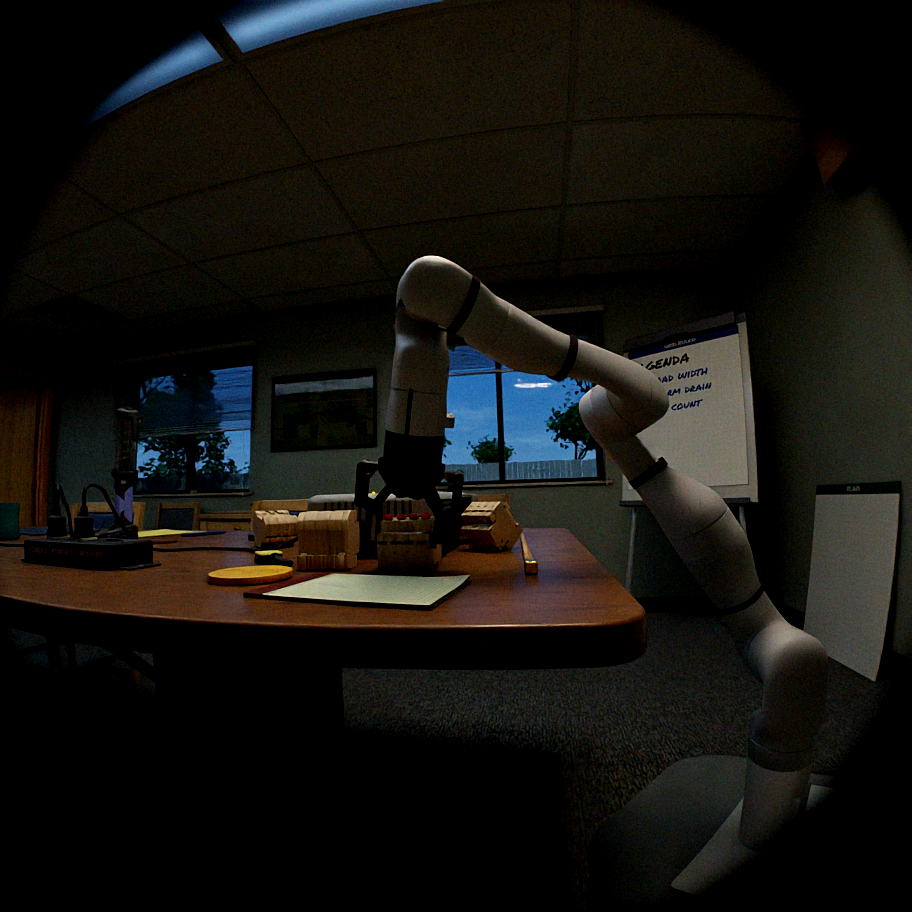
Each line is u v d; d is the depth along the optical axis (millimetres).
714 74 1460
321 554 592
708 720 1441
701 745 1289
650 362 2482
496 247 2803
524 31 1346
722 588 567
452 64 1486
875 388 1672
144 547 633
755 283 2666
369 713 1639
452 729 1510
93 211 2087
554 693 1774
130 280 2892
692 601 2881
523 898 323
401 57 1445
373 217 2441
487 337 519
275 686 801
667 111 1687
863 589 1682
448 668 320
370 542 692
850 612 1744
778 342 2461
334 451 3410
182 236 2457
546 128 1812
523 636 317
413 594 411
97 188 1915
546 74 1533
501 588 447
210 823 578
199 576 544
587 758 1285
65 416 3942
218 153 1840
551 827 986
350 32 1318
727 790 670
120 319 3500
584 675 1943
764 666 525
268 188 2125
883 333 1586
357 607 383
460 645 320
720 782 697
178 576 541
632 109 1690
